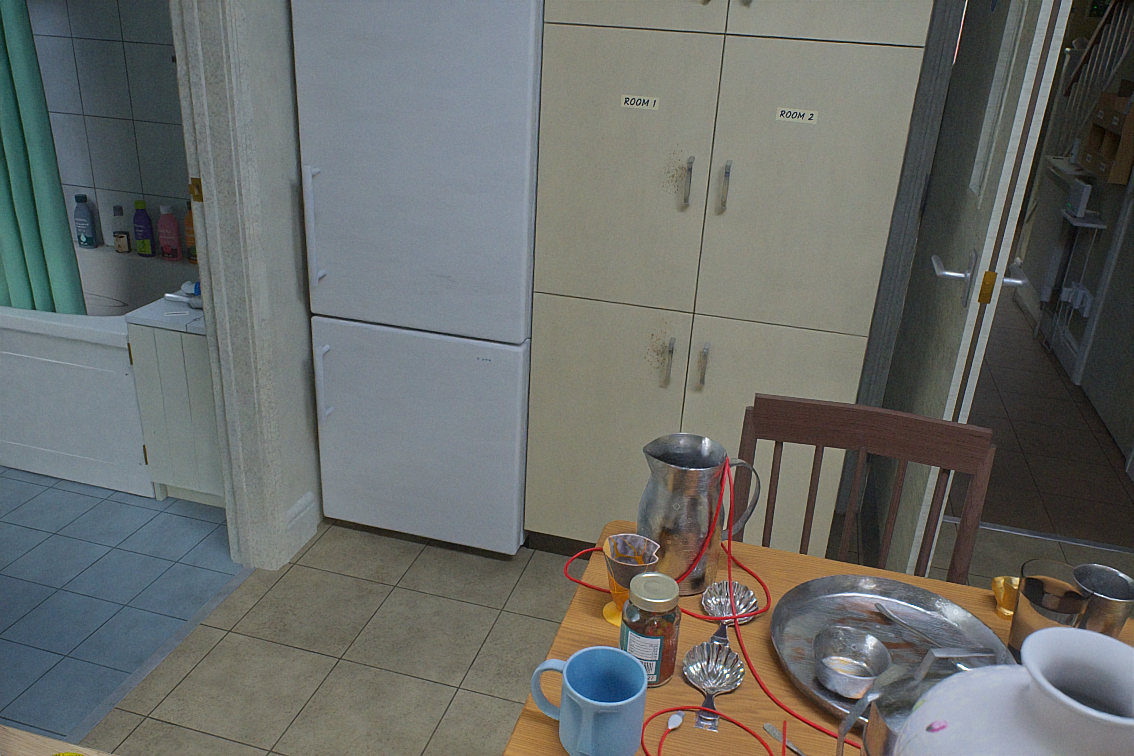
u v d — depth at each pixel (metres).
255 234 2.119
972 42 2.105
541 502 2.473
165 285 3.184
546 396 2.347
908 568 1.921
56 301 2.674
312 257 2.256
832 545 2.710
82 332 2.562
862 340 2.071
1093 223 3.954
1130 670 0.567
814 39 1.885
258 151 2.107
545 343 2.292
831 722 1.017
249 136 2.033
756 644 1.133
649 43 1.957
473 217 2.164
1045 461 3.284
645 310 2.186
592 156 2.082
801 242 2.026
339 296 2.346
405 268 2.264
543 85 2.052
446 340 2.310
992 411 3.668
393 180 2.184
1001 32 1.783
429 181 2.160
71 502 2.718
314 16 2.085
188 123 2.017
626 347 2.235
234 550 2.467
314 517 2.611
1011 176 1.589
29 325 2.606
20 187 2.549
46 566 2.426
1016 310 4.915
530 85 2.013
